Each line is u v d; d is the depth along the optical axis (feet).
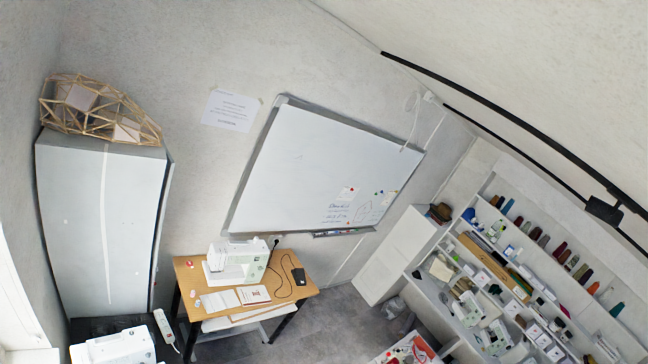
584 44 0.837
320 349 7.964
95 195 2.505
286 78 4.252
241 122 4.283
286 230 6.605
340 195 6.997
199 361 5.729
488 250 9.188
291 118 4.684
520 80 1.898
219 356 6.161
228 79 3.708
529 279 7.661
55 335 2.325
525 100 2.272
